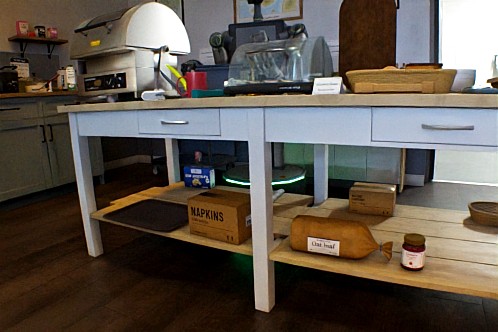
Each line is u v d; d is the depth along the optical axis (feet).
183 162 11.033
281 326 3.734
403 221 4.634
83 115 4.987
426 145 2.889
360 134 3.146
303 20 9.793
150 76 4.714
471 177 9.778
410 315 3.766
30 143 8.222
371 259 3.612
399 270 3.338
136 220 4.992
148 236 6.383
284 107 3.449
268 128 3.577
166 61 4.912
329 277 4.752
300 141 3.439
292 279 4.749
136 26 4.428
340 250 3.623
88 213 5.354
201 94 3.832
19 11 9.176
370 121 3.080
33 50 9.695
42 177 8.576
